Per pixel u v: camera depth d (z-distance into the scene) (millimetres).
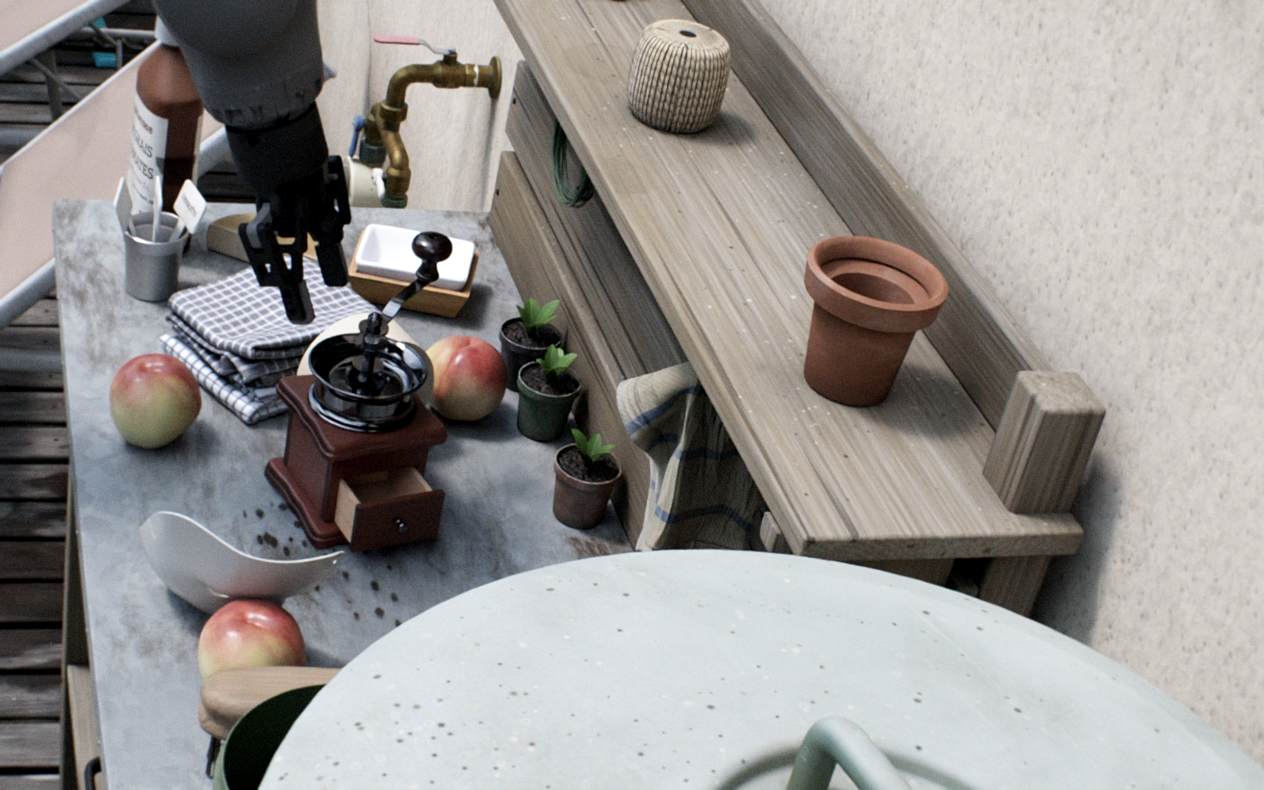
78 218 2080
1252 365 1079
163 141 1971
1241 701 1080
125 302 1959
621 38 1707
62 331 1904
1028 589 1238
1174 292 1151
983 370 1285
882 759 761
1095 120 1232
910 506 1183
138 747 1449
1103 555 1219
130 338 1908
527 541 1761
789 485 1177
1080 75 1249
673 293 1345
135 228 1972
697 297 1347
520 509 1799
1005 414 1203
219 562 1489
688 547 1521
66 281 1971
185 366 1760
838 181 1493
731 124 1598
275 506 1731
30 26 3432
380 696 824
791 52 1587
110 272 2001
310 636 1596
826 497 1174
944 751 832
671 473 1463
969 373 1303
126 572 1615
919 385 1305
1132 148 1193
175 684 1515
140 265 1944
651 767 794
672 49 1527
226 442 1796
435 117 2833
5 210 3127
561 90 1591
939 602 953
